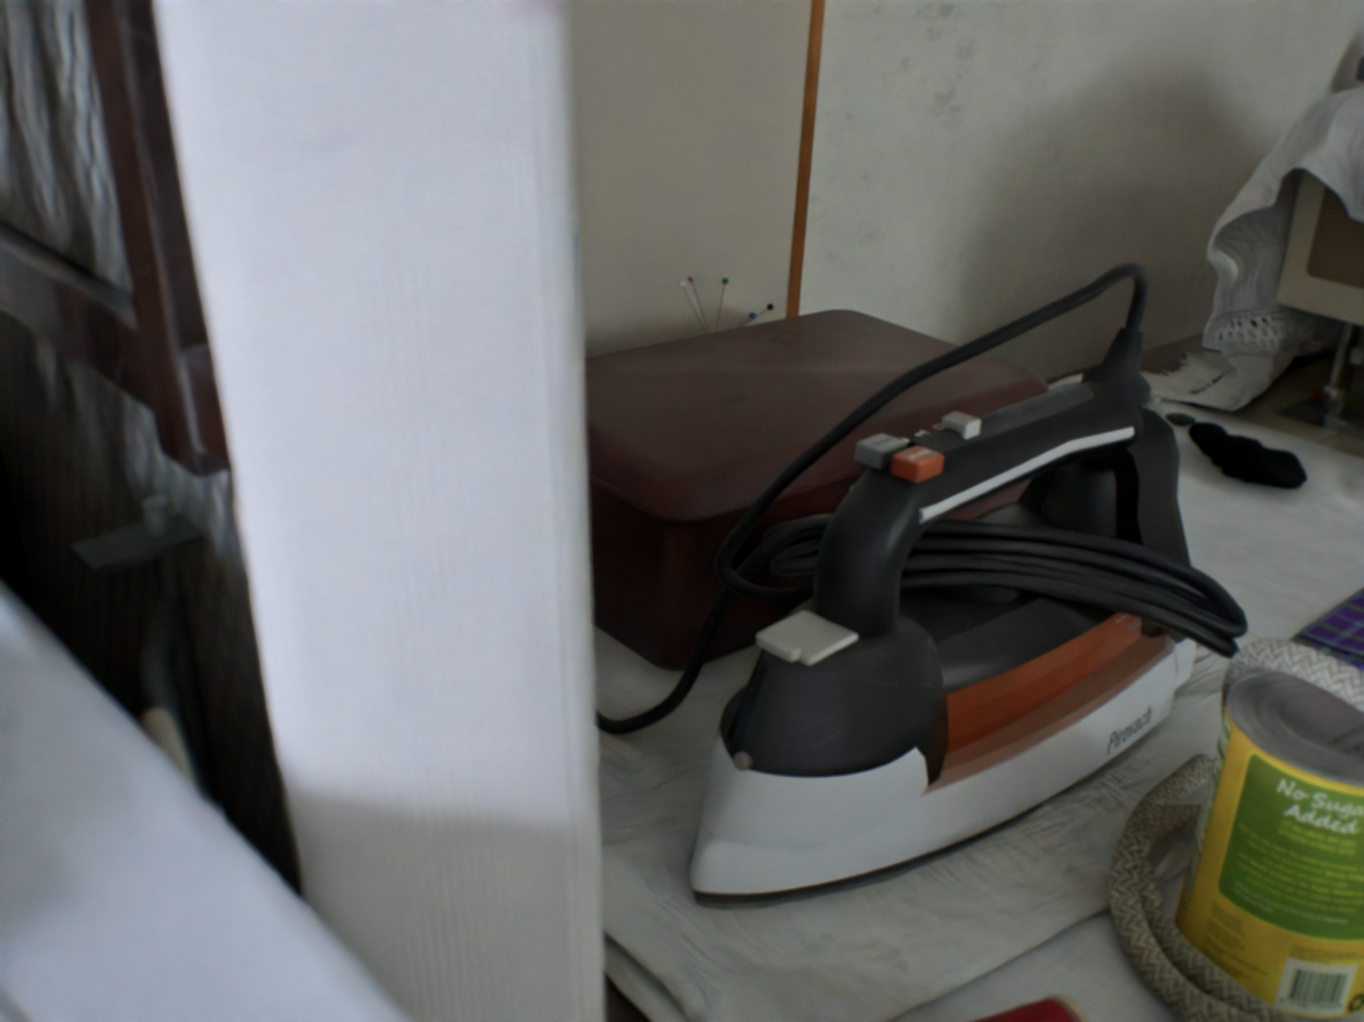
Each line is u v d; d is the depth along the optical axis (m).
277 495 0.234
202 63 0.204
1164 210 1.401
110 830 0.233
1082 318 1.368
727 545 0.603
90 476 0.445
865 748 0.538
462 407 0.235
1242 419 1.108
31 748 0.253
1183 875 0.579
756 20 0.916
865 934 0.531
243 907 0.218
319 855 0.269
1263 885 0.494
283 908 0.220
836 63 1.028
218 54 0.203
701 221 0.944
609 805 0.593
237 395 0.227
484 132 0.217
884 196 1.113
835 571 0.536
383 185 0.215
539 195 0.225
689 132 0.910
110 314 0.354
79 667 0.284
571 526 0.254
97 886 0.221
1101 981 0.519
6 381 0.482
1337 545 0.891
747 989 0.498
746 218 0.971
